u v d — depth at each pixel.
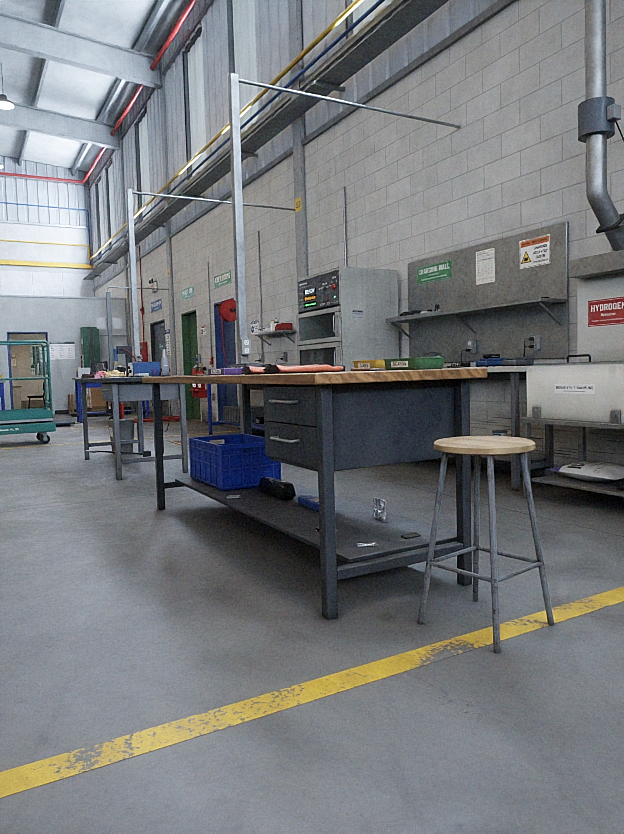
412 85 6.076
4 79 14.426
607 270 4.094
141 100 14.518
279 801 1.329
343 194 7.208
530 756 1.456
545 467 4.749
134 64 12.696
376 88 6.528
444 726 1.591
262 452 3.896
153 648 2.099
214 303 11.112
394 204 6.435
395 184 6.401
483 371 2.538
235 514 4.064
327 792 1.354
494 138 5.204
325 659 1.983
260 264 9.344
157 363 6.470
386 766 1.437
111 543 3.442
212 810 1.307
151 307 14.742
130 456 7.167
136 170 15.274
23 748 1.546
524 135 4.930
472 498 4.339
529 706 1.671
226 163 9.582
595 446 4.536
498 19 5.088
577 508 3.942
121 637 2.195
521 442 2.093
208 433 9.669
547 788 1.343
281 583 2.711
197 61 11.459
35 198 19.812
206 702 1.743
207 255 11.282
